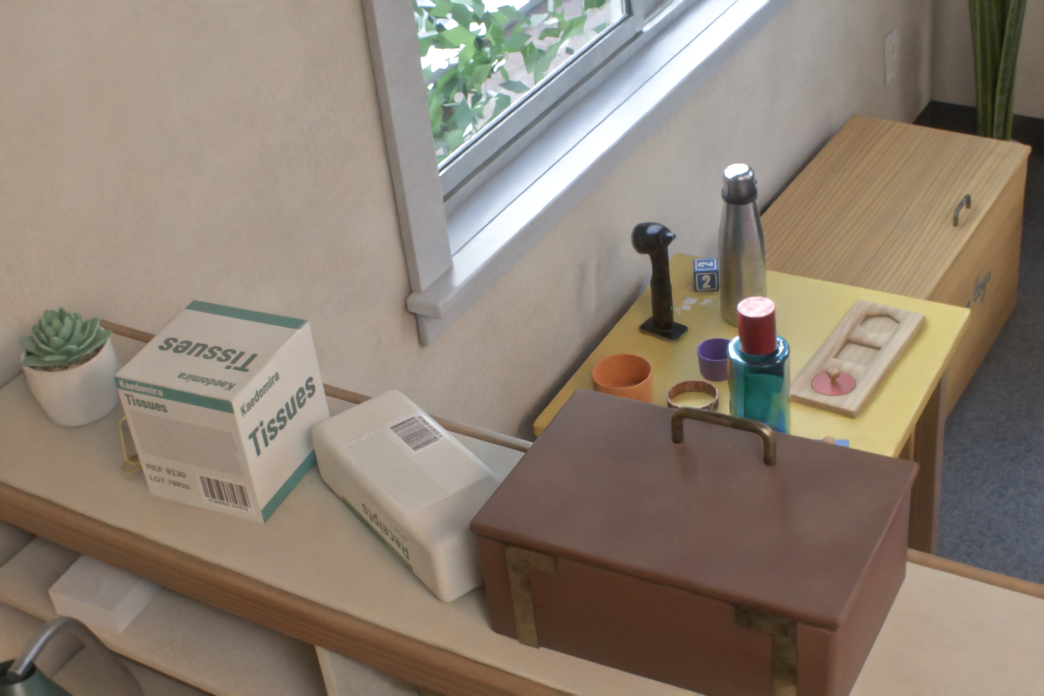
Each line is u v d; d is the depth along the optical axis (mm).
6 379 1498
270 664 1392
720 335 2448
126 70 1543
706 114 2747
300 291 1871
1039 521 2759
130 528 1301
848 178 3049
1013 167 3025
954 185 2990
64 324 1390
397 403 1304
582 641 1117
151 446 1293
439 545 1158
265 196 1775
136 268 1621
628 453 1148
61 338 1389
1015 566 2674
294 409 1302
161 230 1641
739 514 1082
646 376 2342
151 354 1280
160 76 1587
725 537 1065
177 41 1596
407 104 1942
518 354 2361
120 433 1400
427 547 1163
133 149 1578
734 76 2814
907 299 2477
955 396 3038
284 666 1389
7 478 1372
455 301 2069
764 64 2921
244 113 1711
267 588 1224
